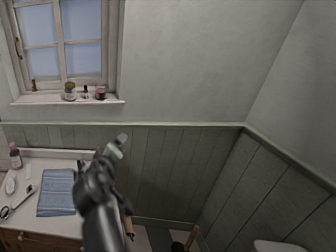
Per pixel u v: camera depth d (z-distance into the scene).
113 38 0.712
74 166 0.876
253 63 0.586
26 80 0.907
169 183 0.913
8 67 0.810
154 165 0.871
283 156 0.546
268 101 0.597
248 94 0.637
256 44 0.558
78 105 0.775
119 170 0.934
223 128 0.699
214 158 0.786
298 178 0.513
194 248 1.003
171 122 0.740
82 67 0.872
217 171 0.818
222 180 0.807
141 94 0.713
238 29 0.547
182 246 0.948
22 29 0.797
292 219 0.534
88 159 0.895
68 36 0.810
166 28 0.582
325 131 0.457
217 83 0.638
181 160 0.825
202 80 0.642
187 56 0.612
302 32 0.495
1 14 0.746
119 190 1.016
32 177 0.844
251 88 0.625
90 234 0.202
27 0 0.733
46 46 0.802
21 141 0.963
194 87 0.660
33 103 0.818
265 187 0.611
